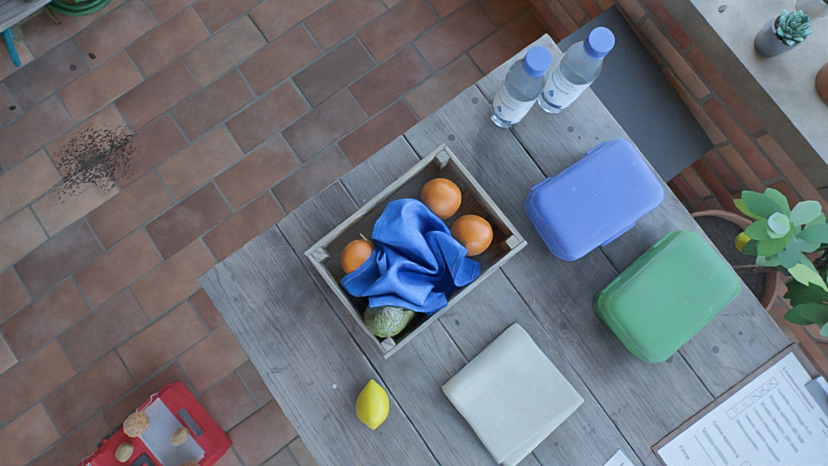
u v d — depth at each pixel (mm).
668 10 1168
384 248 755
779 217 751
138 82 1649
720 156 1350
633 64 1294
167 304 1556
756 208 778
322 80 1650
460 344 808
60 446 1502
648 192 765
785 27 1006
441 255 779
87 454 1499
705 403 797
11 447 1501
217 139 1625
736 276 755
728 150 1308
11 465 1495
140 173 1609
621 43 1294
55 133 1626
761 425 789
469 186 799
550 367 795
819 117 1064
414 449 788
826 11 1040
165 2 1685
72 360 1534
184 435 1349
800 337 1527
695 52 1203
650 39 1307
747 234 783
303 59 1659
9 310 1554
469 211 822
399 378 802
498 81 865
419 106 1639
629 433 791
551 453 787
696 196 1547
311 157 1617
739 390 797
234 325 812
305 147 1620
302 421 793
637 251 828
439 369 803
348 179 843
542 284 821
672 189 1603
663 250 759
